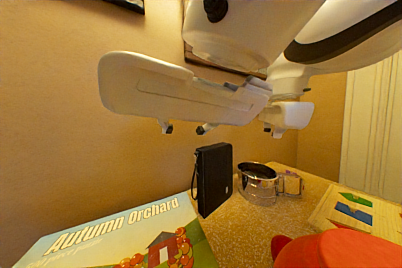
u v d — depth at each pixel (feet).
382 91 1.576
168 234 0.637
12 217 0.724
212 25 0.187
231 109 0.438
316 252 0.237
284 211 0.916
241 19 0.171
